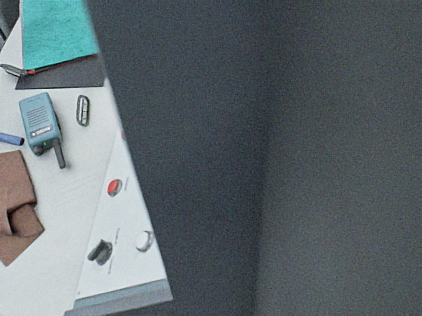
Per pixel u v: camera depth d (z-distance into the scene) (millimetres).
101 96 973
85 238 757
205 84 284
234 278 521
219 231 432
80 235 760
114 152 864
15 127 909
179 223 420
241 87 286
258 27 251
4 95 966
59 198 806
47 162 856
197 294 561
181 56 266
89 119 927
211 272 508
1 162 851
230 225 423
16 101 956
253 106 299
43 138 855
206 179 364
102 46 261
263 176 361
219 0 237
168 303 586
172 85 284
